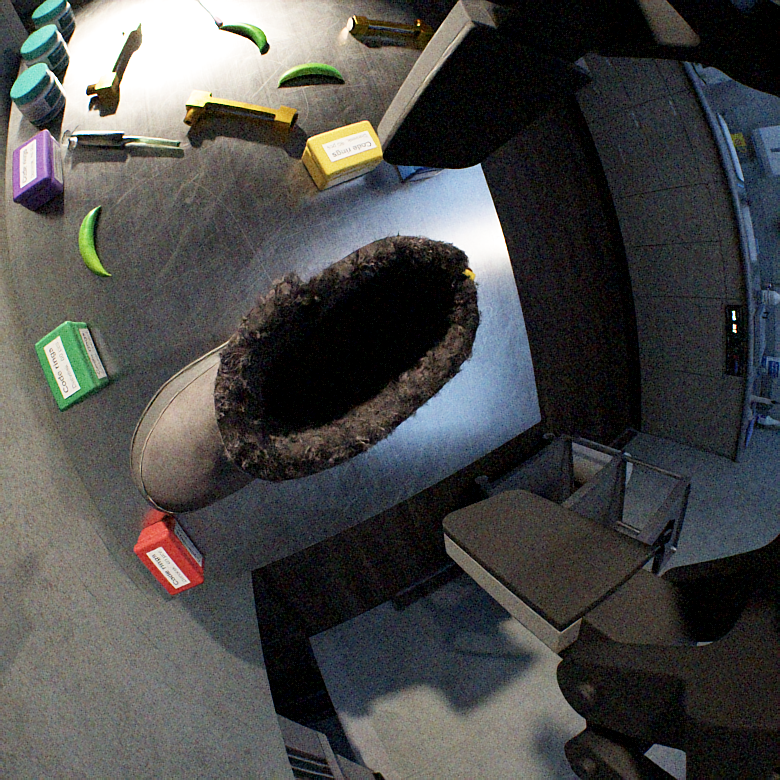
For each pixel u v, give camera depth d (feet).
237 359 0.456
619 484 4.227
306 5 0.711
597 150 4.737
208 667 0.996
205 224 0.814
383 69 0.901
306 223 0.931
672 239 4.313
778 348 3.927
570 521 0.180
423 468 1.234
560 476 5.190
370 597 4.687
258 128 0.804
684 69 2.219
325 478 1.090
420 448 1.214
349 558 4.420
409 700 3.067
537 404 1.421
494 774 1.841
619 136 4.160
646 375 5.979
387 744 2.503
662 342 5.358
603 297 5.730
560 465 5.133
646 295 5.326
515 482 4.739
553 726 2.172
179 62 0.620
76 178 0.593
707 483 4.287
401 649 3.877
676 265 4.463
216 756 0.585
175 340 0.841
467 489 5.025
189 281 0.828
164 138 0.691
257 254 0.893
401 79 0.936
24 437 0.598
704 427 4.906
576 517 0.183
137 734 0.394
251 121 0.789
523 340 1.329
